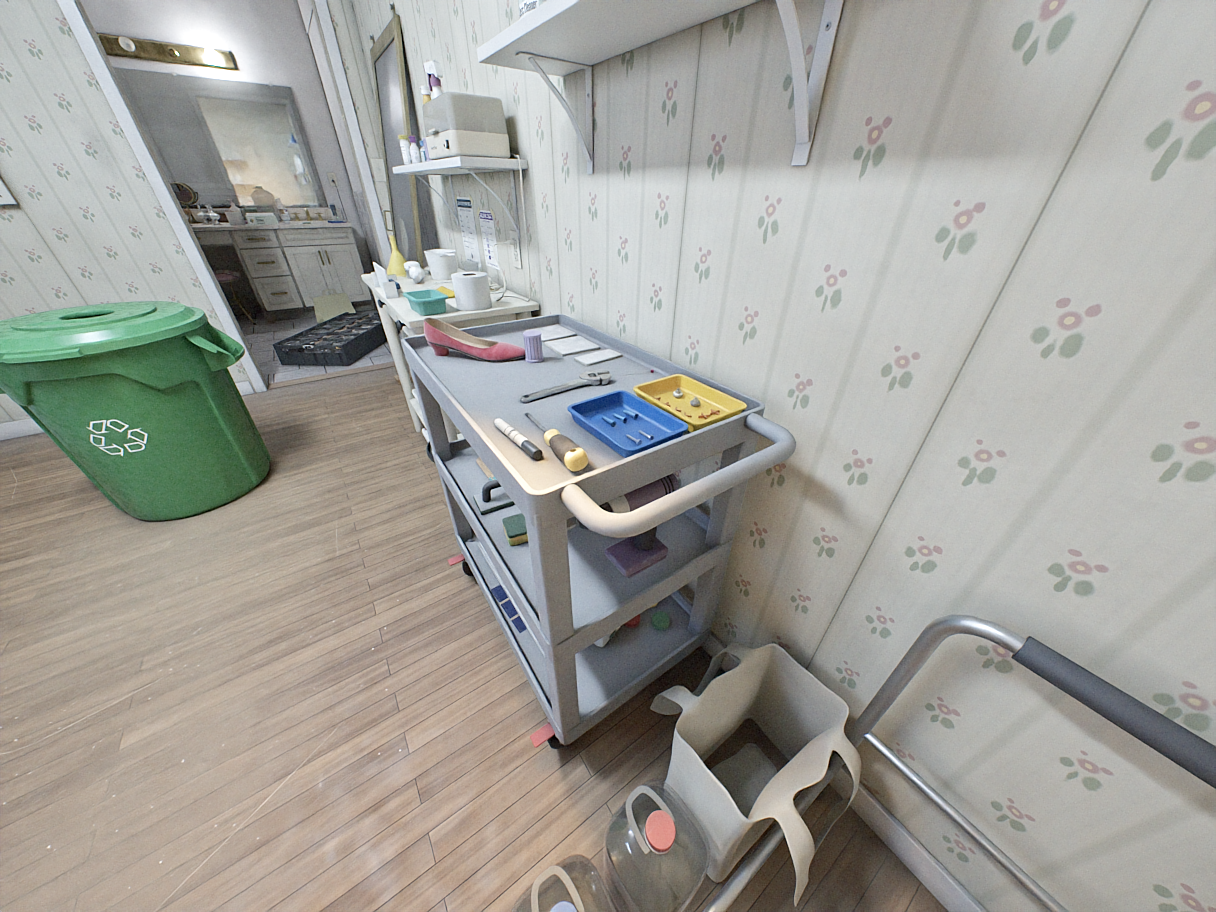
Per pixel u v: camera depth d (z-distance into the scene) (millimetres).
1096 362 408
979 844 610
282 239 3715
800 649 876
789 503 780
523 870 793
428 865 797
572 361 943
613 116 846
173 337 1394
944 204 466
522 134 1154
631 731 1000
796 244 618
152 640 1183
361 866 794
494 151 1154
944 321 499
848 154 527
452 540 1537
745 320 734
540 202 1187
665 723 1016
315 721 1010
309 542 1519
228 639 1189
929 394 535
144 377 1355
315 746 964
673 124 731
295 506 1689
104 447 1390
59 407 1294
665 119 742
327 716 1020
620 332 1060
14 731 981
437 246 2192
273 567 1417
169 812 858
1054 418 445
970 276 466
